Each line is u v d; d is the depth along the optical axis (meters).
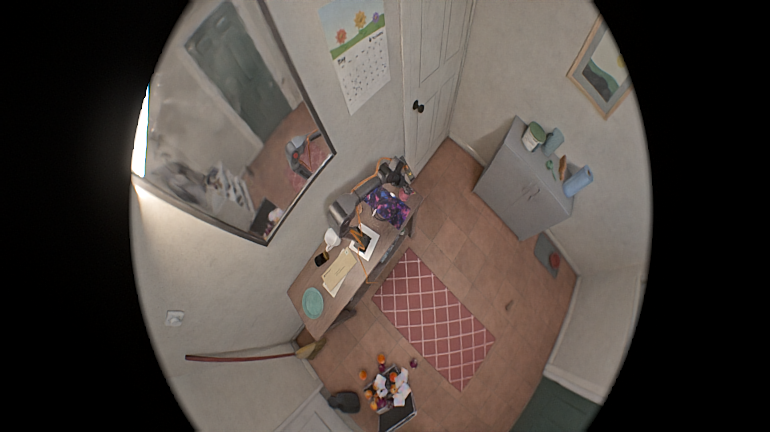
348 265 0.973
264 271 0.713
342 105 0.624
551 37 0.566
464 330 1.462
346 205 0.609
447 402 1.255
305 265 1.002
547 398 0.874
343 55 0.483
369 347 1.511
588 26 0.315
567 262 1.461
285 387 1.001
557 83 0.720
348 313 1.413
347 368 1.455
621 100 0.333
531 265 1.545
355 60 0.533
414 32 0.645
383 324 1.570
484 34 0.940
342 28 0.414
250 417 0.553
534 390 1.099
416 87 0.947
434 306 1.569
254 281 0.674
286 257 0.823
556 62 0.640
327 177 0.794
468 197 1.861
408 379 1.380
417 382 1.361
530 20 0.607
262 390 0.795
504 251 1.639
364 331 1.563
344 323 1.600
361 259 0.984
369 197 1.085
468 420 1.150
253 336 0.856
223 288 0.503
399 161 0.763
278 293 0.911
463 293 1.576
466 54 1.187
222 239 0.430
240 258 0.542
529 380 1.158
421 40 0.710
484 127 1.584
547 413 0.757
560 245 1.469
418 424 1.208
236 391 0.602
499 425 1.056
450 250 1.717
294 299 0.942
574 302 1.234
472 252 1.683
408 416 1.012
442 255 1.711
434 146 1.929
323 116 0.581
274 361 1.113
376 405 1.223
